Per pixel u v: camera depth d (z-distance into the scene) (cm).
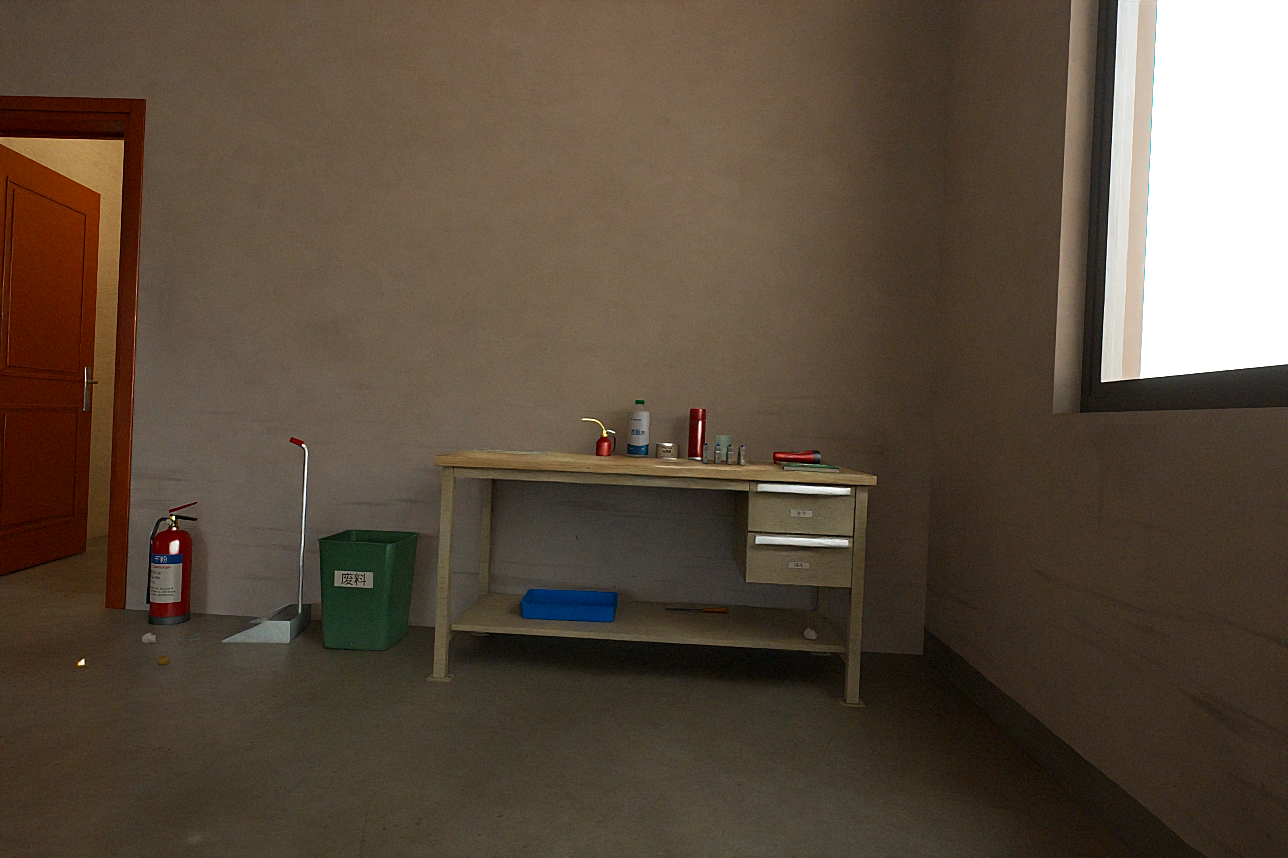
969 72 291.6
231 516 329.8
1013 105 250.4
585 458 280.7
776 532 255.0
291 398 328.4
